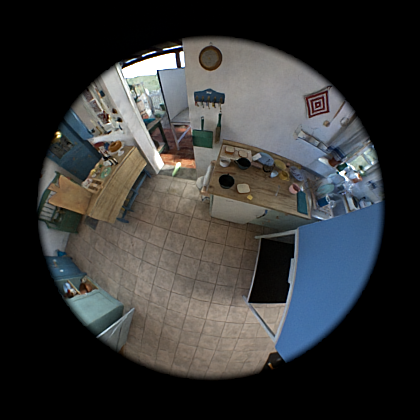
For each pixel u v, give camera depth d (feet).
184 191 5.490
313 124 1.476
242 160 2.491
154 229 4.651
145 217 4.849
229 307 3.446
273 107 1.574
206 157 3.840
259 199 2.243
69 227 3.448
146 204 5.126
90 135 2.738
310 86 0.813
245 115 1.993
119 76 1.234
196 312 3.312
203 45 0.658
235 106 1.838
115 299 3.034
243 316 3.249
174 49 2.112
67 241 3.703
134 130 3.084
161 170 6.019
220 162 2.480
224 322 3.138
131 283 3.553
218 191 2.271
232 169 2.538
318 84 0.691
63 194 1.478
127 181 3.827
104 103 1.981
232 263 4.236
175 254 4.284
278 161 2.760
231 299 3.599
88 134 2.639
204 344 2.601
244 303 3.513
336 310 0.531
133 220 4.747
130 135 3.125
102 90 1.201
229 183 2.296
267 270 3.473
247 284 3.868
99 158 4.463
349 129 0.935
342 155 1.537
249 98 1.567
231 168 2.550
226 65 1.002
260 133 2.339
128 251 4.133
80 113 1.733
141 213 4.917
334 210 2.833
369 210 0.556
